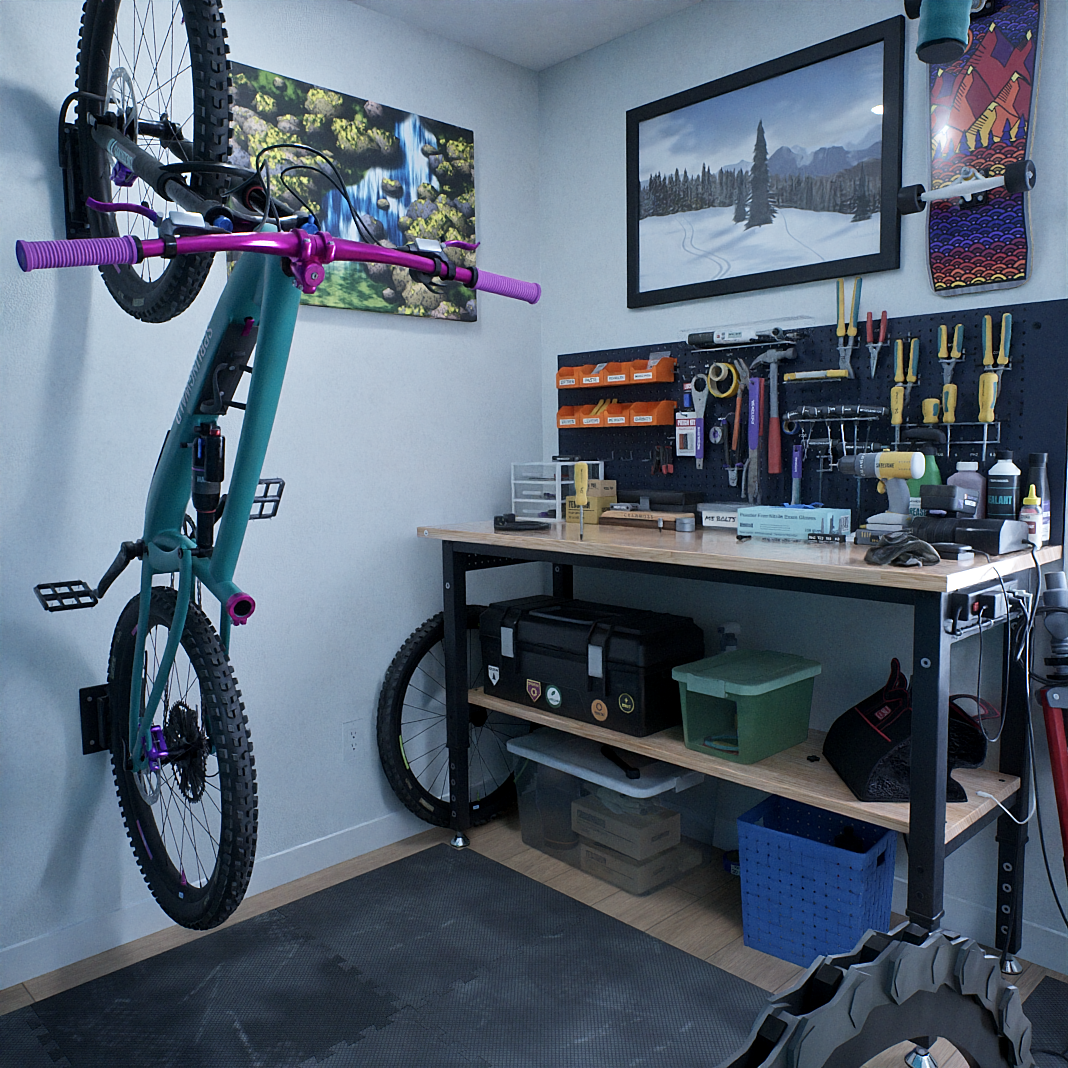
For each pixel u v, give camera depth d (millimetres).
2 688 2053
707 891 2480
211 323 1546
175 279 1685
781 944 2146
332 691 2646
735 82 2499
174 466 1738
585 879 2558
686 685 2276
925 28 567
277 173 2401
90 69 1953
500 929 2290
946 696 1709
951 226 2097
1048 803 2084
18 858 2096
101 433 2168
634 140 2761
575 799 2720
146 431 2240
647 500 2660
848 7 2282
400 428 2759
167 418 2274
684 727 2240
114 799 2237
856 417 2253
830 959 119
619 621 2436
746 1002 1978
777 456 2434
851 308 2277
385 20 2642
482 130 2912
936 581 1602
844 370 2271
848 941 2034
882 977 122
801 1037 106
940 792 1715
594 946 2207
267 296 1399
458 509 2931
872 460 2042
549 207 3068
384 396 2713
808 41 2365
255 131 2352
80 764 2177
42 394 2076
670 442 2736
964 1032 147
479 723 2901
